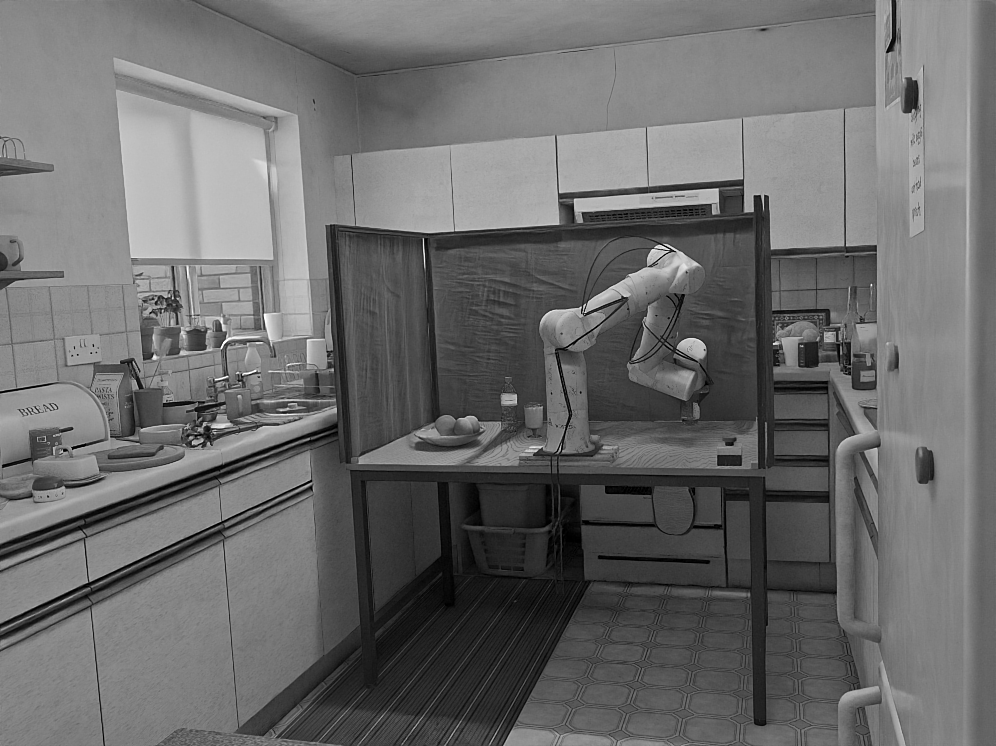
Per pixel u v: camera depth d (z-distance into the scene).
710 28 4.080
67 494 1.968
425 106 4.576
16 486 1.929
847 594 1.194
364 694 2.992
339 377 2.950
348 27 3.792
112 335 2.922
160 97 3.355
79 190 2.803
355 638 3.359
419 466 2.876
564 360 2.750
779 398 3.652
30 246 2.615
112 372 2.744
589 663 3.159
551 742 2.636
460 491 4.196
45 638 1.858
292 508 2.808
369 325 3.172
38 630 1.834
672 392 2.987
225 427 2.597
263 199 4.096
